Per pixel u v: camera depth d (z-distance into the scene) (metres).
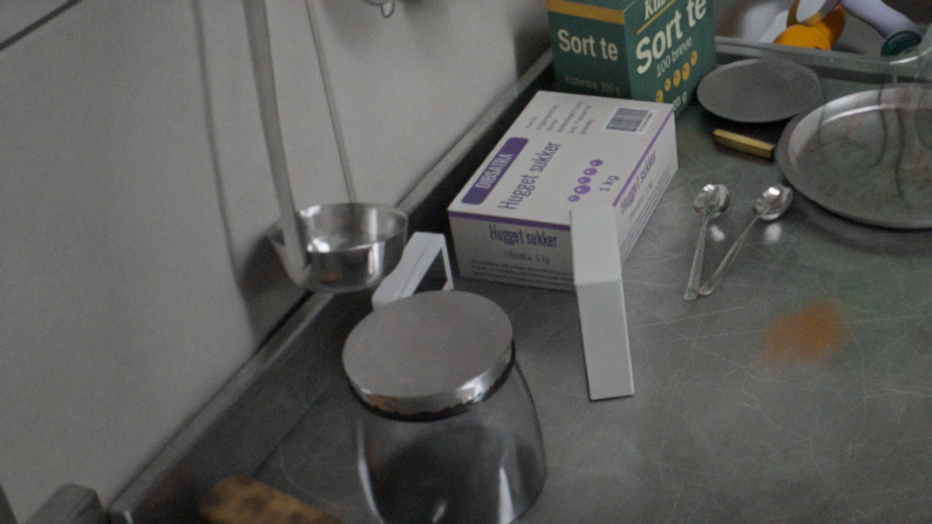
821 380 0.974
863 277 1.067
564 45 1.191
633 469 0.911
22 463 0.768
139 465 0.855
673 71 1.248
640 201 1.116
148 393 0.854
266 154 0.928
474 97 1.174
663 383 0.978
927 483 0.890
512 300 1.063
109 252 0.807
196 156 0.864
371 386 0.812
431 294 0.881
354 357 0.834
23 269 0.750
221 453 0.887
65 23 0.753
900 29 1.594
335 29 0.979
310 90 0.963
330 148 0.994
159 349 0.857
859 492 0.886
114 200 0.805
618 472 0.910
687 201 1.161
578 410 0.960
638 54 1.184
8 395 0.752
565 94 1.192
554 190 1.072
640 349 1.009
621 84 1.186
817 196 1.127
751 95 1.298
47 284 0.767
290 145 0.950
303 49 0.949
